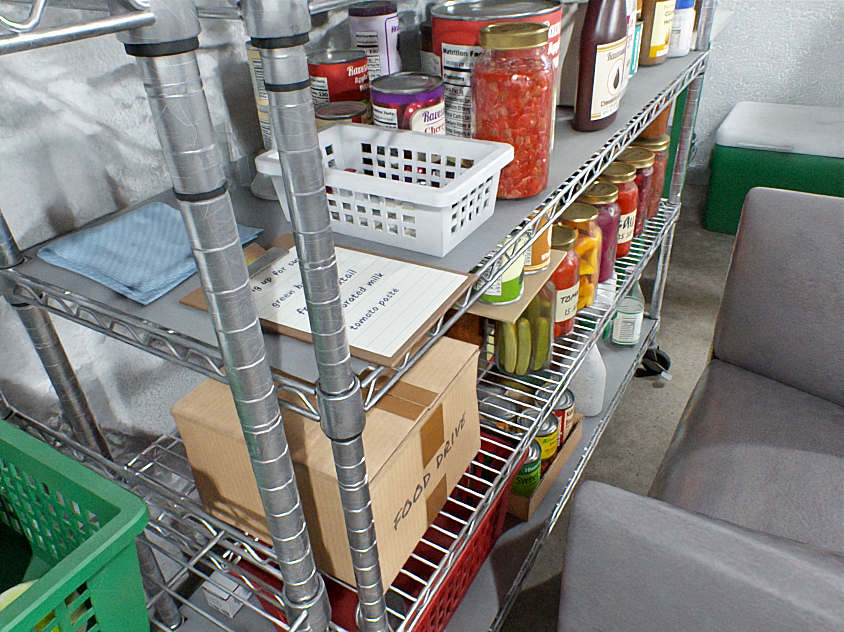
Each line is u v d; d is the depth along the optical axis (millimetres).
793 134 2108
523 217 696
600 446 1516
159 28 271
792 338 928
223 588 510
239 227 704
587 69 872
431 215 604
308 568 482
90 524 454
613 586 499
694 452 880
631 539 468
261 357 377
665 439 1524
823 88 2377
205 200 317
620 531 471
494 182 679
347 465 505
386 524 658
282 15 326
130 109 820
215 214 323
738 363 1041
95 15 756
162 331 550
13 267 662
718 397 968
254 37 334
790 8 2315
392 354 493
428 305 549
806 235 890
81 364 848
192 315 565
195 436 709
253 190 789
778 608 422
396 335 514
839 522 722
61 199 773
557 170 806
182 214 327
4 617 357
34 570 531
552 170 807
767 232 923
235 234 338
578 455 1265
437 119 759
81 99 765
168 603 983
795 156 2118
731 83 2519
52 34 235
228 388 729
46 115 736
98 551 389
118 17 255
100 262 650
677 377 1710
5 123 703
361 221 694
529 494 1143
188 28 278
